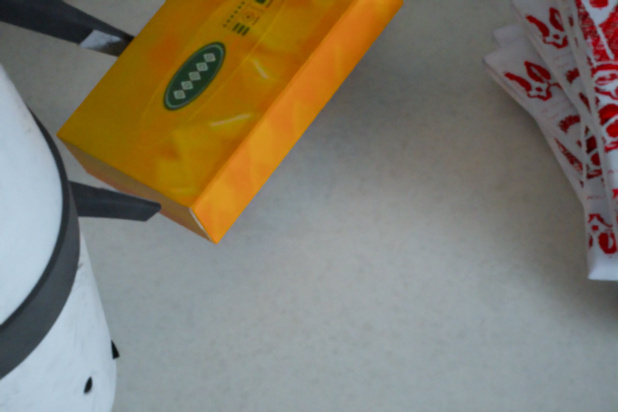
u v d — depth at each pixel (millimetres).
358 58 833
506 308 814
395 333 807
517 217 846
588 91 781
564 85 818
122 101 799
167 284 826
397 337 806
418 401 785
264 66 791
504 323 809
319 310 816
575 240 837
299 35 795
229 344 805
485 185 859
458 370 794
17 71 910
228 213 796
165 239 842
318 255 835
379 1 821
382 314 814
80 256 491
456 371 794
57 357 488
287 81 784
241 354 802
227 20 808
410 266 830
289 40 795
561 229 841
